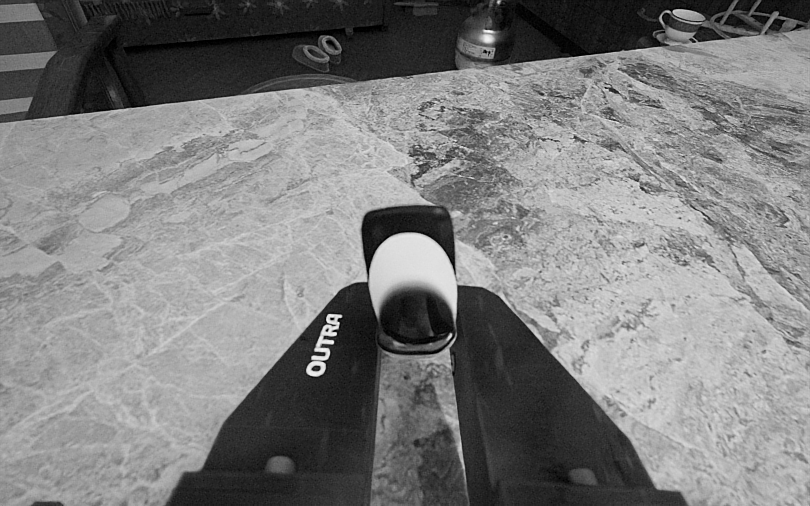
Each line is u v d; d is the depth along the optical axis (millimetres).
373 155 301
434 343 107
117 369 186
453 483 162
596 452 85
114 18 853
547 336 208
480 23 1650
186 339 197
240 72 1832
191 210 255
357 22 2065
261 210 258
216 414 175
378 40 2128
